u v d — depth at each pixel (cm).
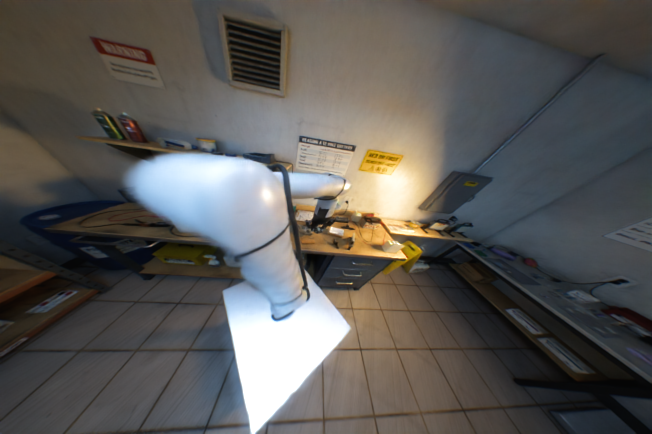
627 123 89.6
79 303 96.2
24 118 84.8
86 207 108.4
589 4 49.7
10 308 85.9
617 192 107.2
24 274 77.8
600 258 108.2
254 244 12.4
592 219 114.3
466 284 178.1
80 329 89.1
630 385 88.4
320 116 85.5
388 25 62.3
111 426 63.6
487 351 114.6
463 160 105.5
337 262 100.5
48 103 80.0
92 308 99.1
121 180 114.5
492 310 150.1
